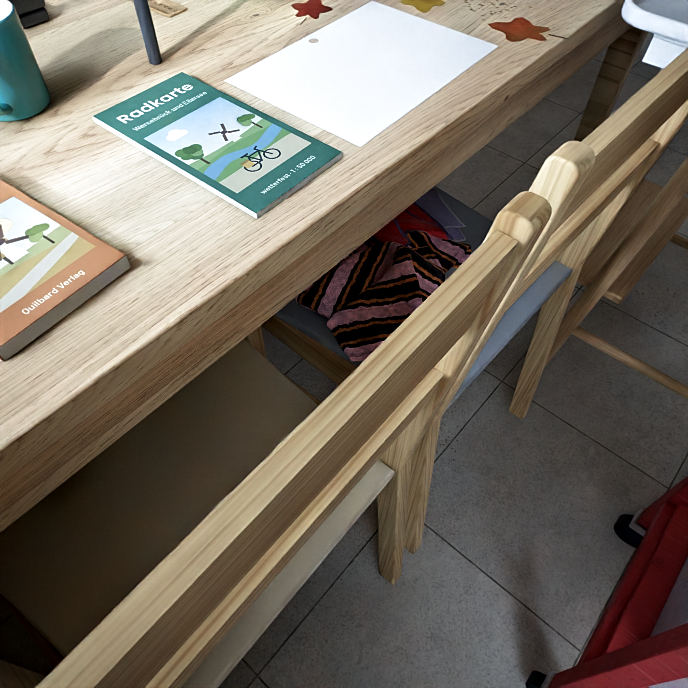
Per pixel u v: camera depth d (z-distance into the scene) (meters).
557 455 1.202
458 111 0.641
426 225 0.913
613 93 1.204
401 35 0.750
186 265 0.486
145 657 0.237
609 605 0.848
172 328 0.448
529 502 1.138
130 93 0.652
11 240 0.478
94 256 0.468
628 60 1.146
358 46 0.730
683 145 1.907
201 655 0.375
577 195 0.454
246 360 0.786
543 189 0.393
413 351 0.290
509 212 0.338
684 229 1.649
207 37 0.739
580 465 1.189
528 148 1.887
